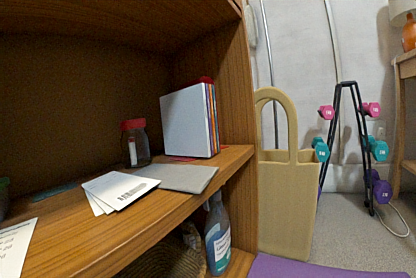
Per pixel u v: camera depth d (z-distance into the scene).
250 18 0.791
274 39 0.797
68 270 0.062
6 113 0.142
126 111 0.375
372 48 0.463
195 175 0.201
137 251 0.103
